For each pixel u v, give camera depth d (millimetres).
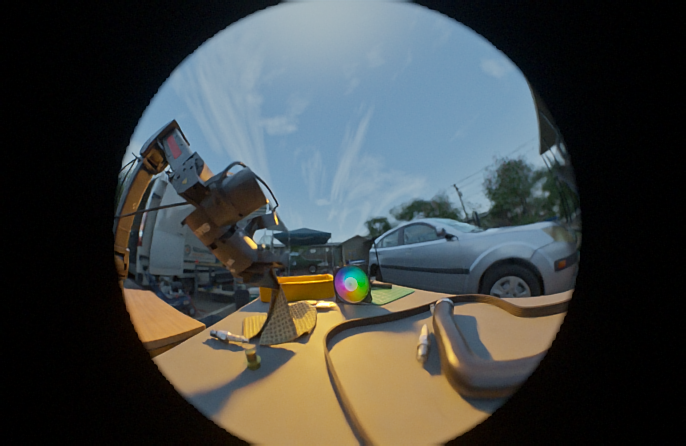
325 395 60
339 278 373
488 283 690
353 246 10105
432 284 1333
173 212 1088
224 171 100
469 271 892
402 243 2065
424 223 1705
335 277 379
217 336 101
